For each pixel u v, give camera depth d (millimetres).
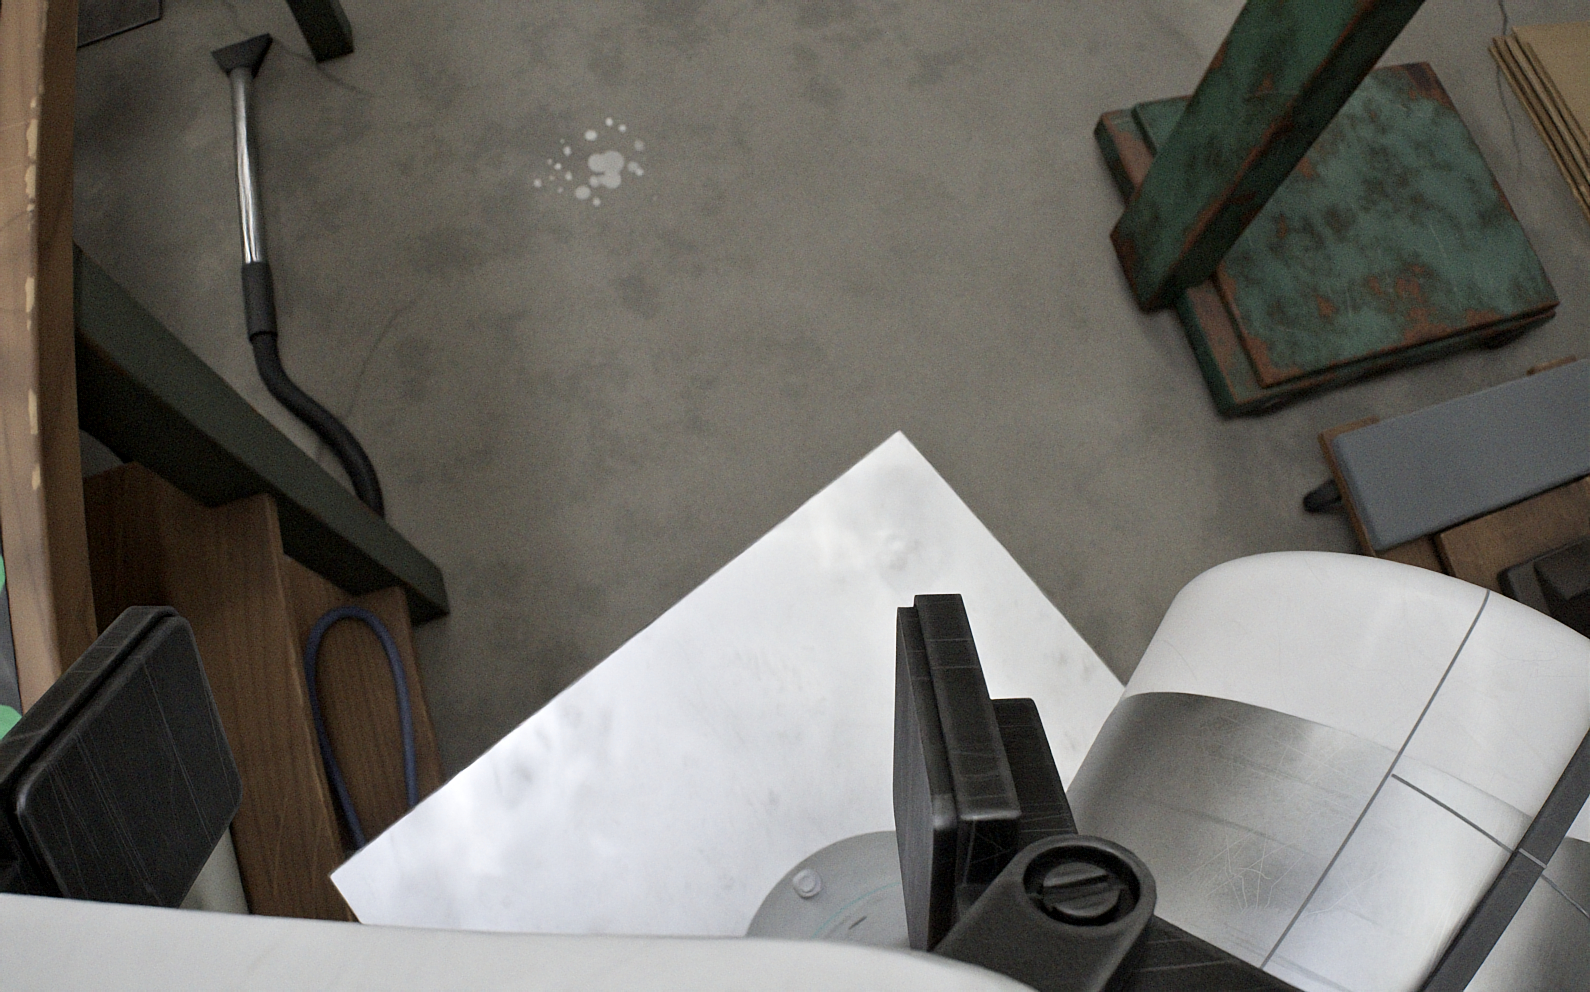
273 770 718
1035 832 95
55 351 458
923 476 594
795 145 1476
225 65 1448
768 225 1438
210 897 615
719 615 568
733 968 58
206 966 56
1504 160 1553
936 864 90
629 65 1504
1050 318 1419
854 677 562
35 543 415
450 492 1316
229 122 1457
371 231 1412
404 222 1418
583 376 1366
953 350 1399
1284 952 139
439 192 1433
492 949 59
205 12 1515
